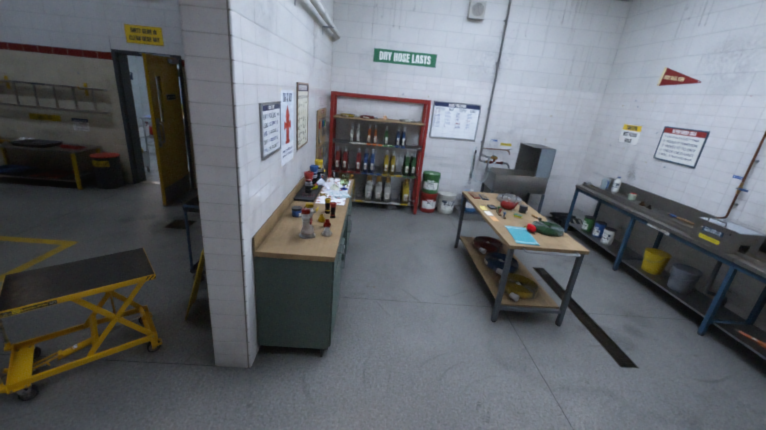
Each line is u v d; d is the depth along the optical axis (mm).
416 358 2532
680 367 2700
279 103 2434
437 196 5964
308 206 2387
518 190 5367
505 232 3014
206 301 2942
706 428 2183
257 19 1915
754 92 3272
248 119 1897
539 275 3956
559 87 5373
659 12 4465
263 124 2127
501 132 5601
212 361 2331
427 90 5349
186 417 1936
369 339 2679
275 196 2583
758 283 3115
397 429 1984
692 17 3989
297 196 3184
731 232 2931
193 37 1606
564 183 5928
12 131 5437
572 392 2362
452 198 5622
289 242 2303
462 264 4041
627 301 3583
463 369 2471
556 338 2900
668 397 2398
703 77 3795
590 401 2302
